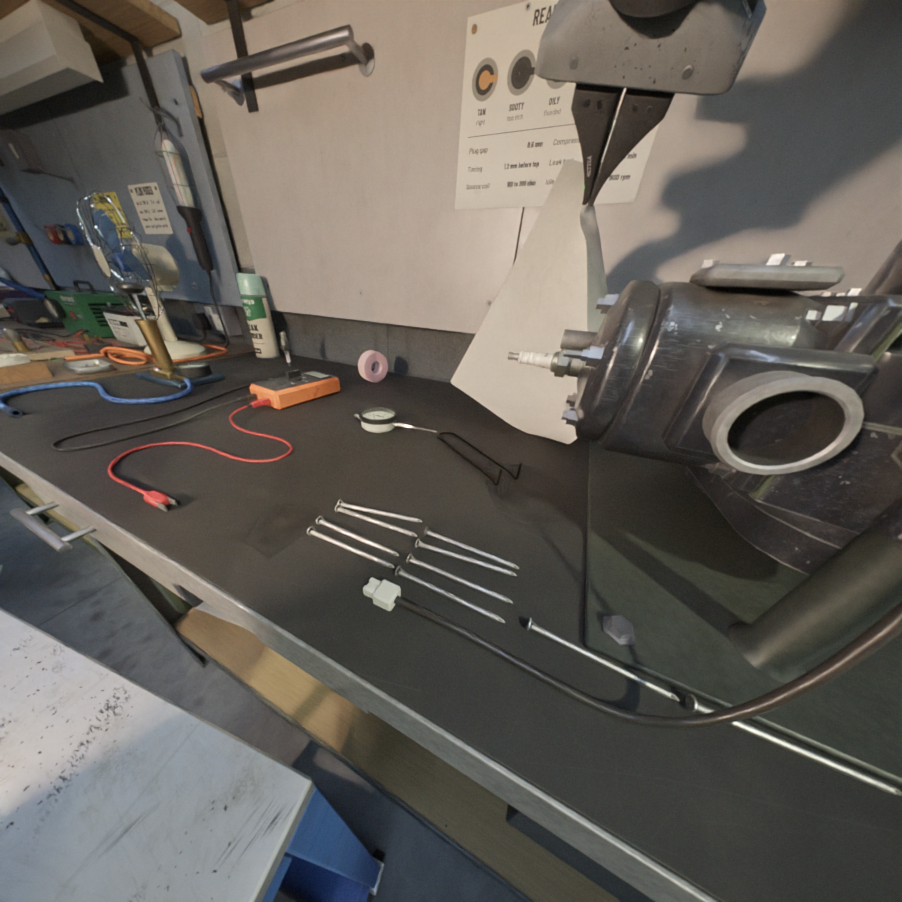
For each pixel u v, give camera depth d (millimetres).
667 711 164
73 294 873
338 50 500
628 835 125
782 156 366
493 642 191
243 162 665
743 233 408
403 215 578
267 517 280
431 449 418
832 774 145
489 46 424
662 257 453
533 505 319
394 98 498
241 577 222
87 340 737
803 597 163
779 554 205
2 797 156
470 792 597
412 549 256
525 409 450
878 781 141
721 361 144
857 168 348
